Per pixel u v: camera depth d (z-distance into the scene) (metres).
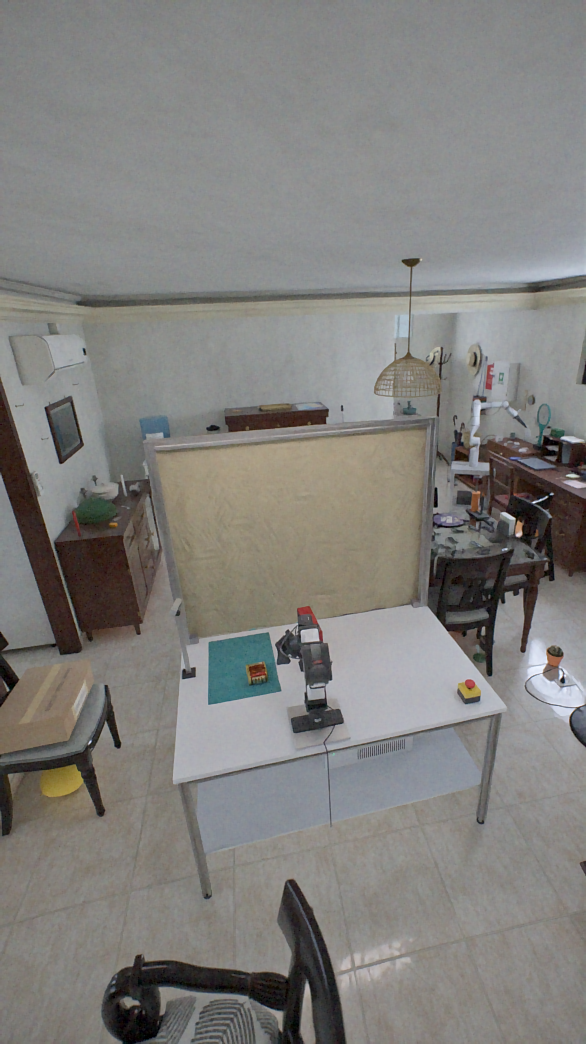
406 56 0.581
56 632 3.290
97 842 2.132
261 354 4.700
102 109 0.687
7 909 1.920
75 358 3.388
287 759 1.692
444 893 1.895
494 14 0.519
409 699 1.913
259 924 1.822
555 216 1.558
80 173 0.949
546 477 4.294
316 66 0.592
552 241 2.094
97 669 3.214
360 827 2.146
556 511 4.173
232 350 4.635
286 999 1.135
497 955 1.720
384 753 2.216
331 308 4.615
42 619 3.325
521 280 4.414
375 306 4.682
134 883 1.972
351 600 2.466
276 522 2.195
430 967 1.693
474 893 1.893
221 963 1.723
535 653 3.203
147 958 1.748
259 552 2.241
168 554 2.097
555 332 4.797
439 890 1.905
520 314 5.332
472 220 1.550
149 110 0.691
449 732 2.343
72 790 2.304
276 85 0.632
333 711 1.842
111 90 0.636
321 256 2.244
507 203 1.340
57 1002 1.665
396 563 2.430
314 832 2.133
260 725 1.816
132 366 4.521
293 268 2.690
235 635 2.352
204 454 2.003
